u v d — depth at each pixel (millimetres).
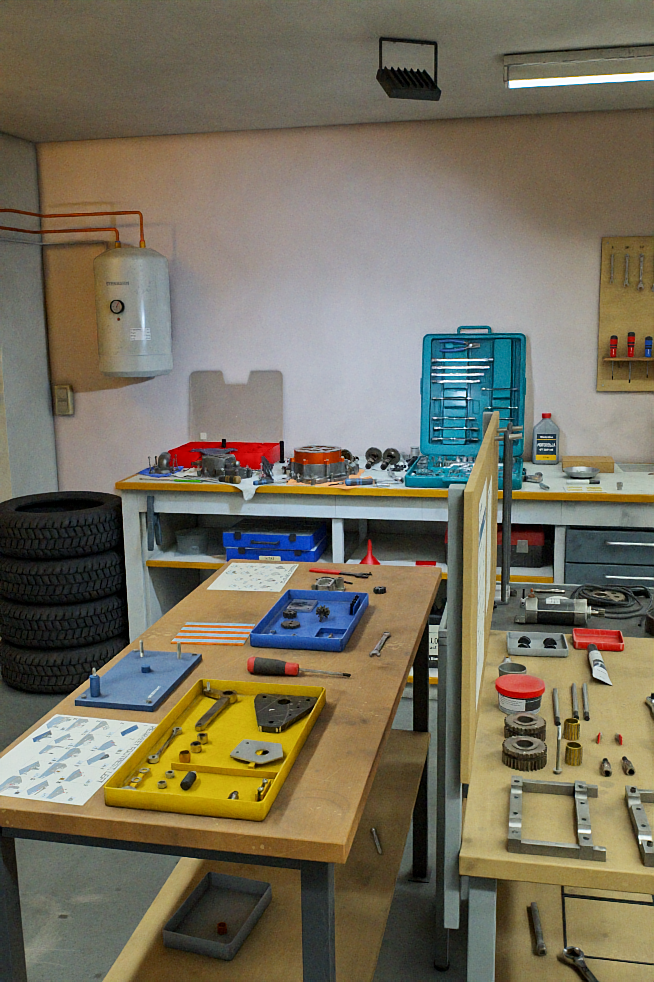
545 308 4230
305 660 1936
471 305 4295
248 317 4521
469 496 1149
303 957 1352
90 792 1415
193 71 3261
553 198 4137
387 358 4418
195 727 1609
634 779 1427
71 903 2633
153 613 4177
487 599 1626
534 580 3742
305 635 2076
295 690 1733
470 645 1183
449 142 4185
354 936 1778
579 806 1315
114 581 4102
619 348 4179
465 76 3396
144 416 4724
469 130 4158
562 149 4093
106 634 4116
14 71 3211
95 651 4088
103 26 2724
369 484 3833
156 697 1732
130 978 1674
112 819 1341
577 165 4092
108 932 2506
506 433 1757
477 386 4280
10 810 1374
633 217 4084
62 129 4251
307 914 1337
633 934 1814
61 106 3775
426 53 3078
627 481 3825
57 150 4565
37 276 4635
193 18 2666
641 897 1928
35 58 3052
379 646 1996
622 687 1772
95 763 1506
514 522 3714
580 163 4088
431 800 3157
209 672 1880
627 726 1608
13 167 4394
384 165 4261
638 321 4142
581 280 4176
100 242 4591
